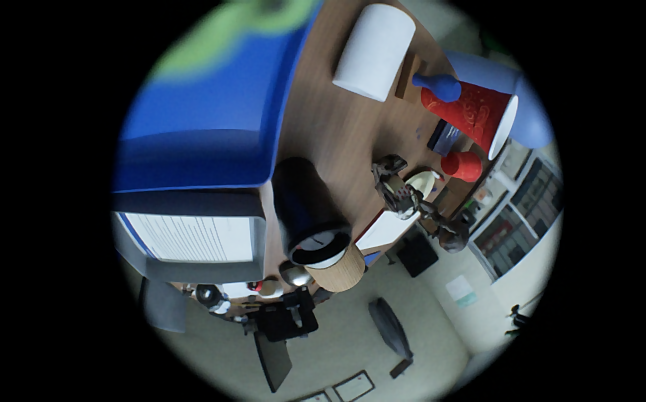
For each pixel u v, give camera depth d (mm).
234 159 108
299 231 84
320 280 204
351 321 1045
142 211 55
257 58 66
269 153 100
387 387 519
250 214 119
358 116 137
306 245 104
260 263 211
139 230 77
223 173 94
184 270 148
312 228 87
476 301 974
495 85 332
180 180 71
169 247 121
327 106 119
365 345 874
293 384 462
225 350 482
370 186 226
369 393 471
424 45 91
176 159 77
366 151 175
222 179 90
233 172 99
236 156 109
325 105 117
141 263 82
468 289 1113
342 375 610
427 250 1600
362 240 345
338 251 119
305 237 84
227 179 92
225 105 79
